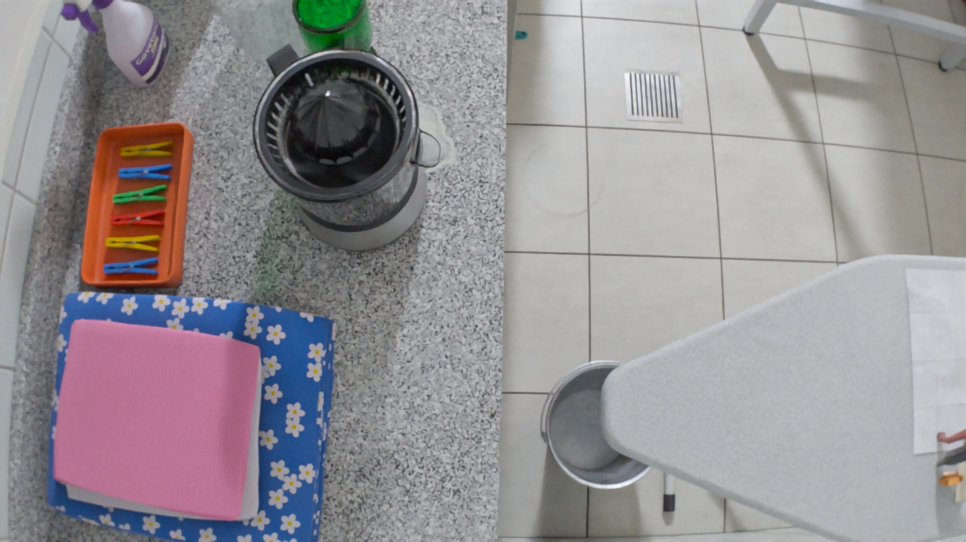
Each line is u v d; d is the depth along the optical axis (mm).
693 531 1589
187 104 890
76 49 837
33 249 773
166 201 853
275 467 752
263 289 832
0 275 715
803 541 1324
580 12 1911
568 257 1747
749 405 797
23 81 454
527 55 1878
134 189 860
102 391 734
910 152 1817
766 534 1494
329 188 692
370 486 779
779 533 1491
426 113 883
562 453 1634
